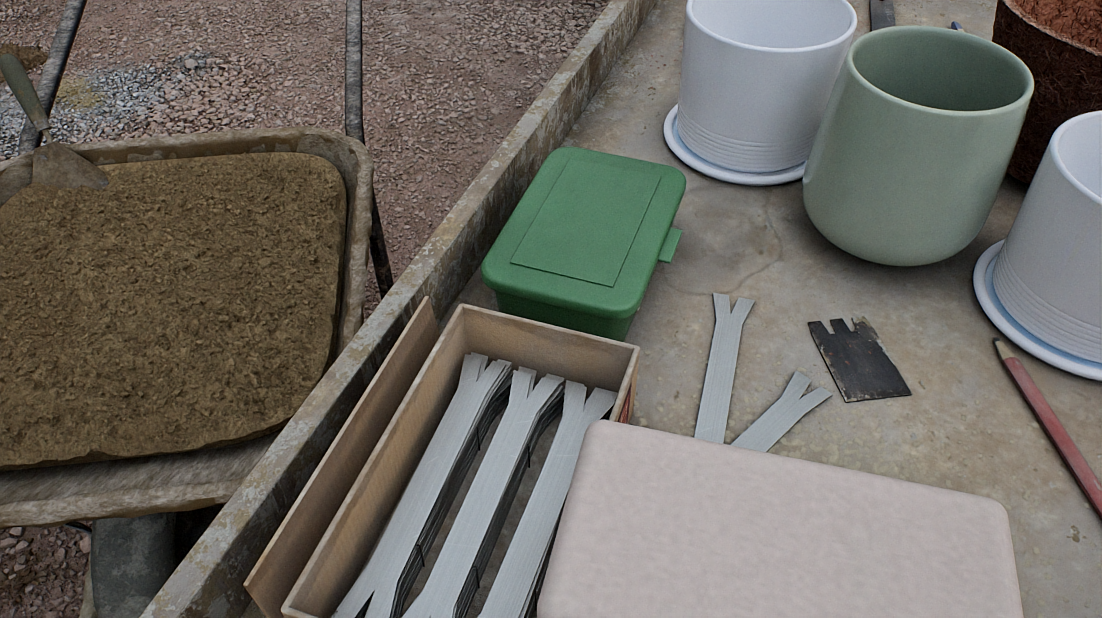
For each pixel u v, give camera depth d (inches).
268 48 103.65
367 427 20.60
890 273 27.42
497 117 91.95
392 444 20.06
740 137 29.87
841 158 25.35
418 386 20.85
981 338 25.32
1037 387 23.94
